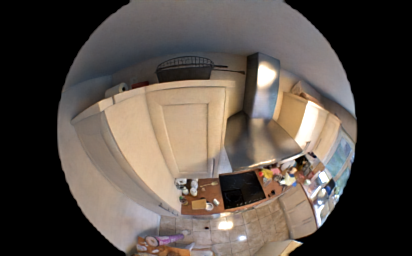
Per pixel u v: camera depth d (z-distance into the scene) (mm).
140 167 323
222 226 1043
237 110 808
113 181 400
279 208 1086
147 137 418
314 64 156
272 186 955
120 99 200
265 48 314
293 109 624
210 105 438
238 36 263
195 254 338
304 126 571
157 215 1063
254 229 846
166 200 504
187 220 1155
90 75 172
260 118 639
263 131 563
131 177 311
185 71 412
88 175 202
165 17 107
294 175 991
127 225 323
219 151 595
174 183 757
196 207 784
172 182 716
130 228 326
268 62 426
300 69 363
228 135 638
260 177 1136
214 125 495
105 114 154
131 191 450
